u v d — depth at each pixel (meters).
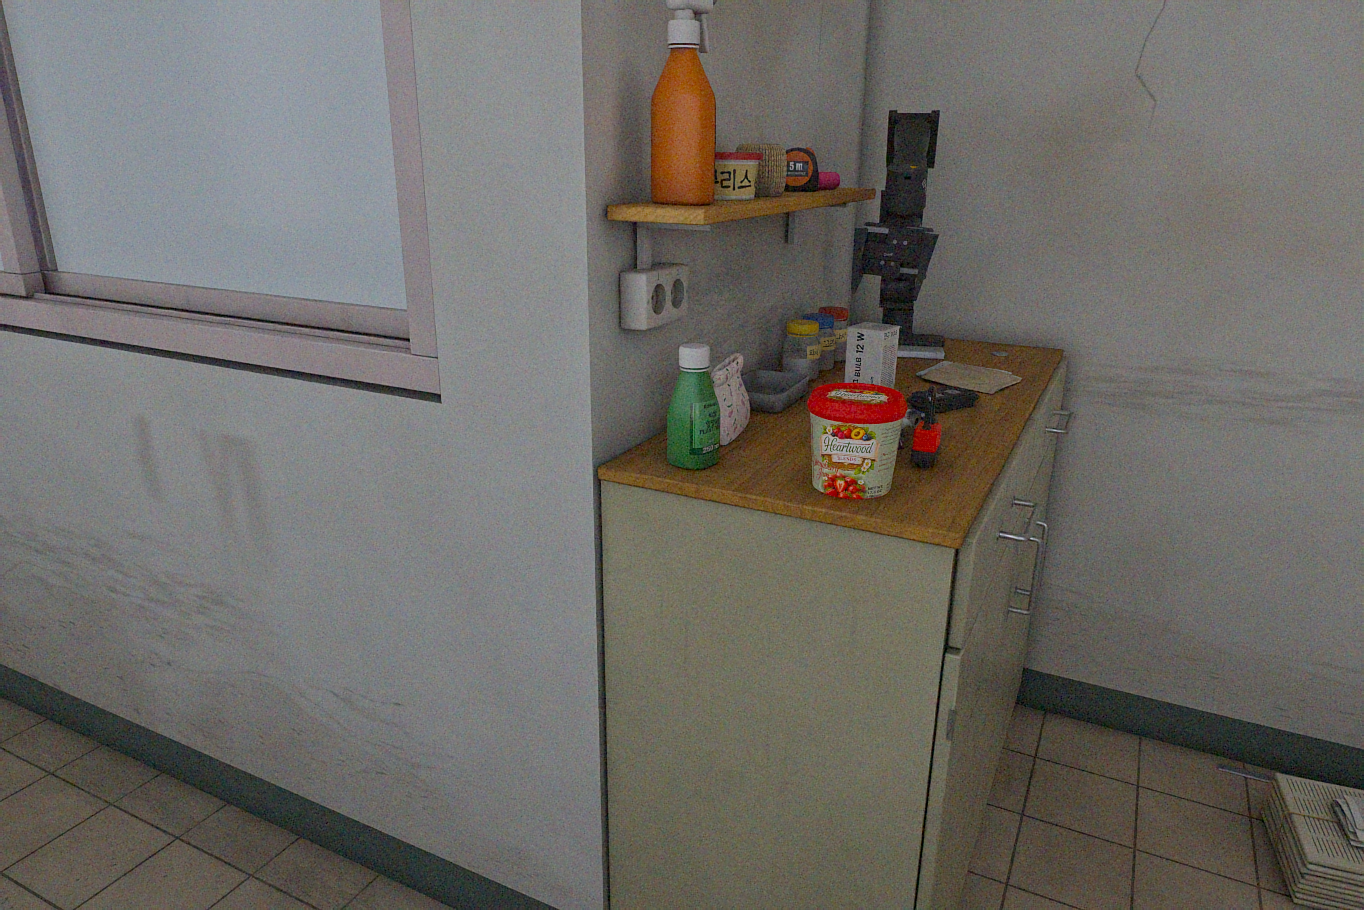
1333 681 1.815
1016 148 1.803
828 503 1.036
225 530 1.539
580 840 1.355
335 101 1.271
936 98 1.844
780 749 1.151
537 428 1.170
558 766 1.331
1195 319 1.746
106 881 1.596
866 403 1.025
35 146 1.607
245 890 1.580
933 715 1.039
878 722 1.075
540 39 1.012
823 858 1.169
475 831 1.462
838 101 1.764
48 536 1.813
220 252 1.467
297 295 1.414
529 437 1.180
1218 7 1.595
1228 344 1.733
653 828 1.293
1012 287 1.880
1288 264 1.654
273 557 1.499
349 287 1.360
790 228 1.610
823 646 1.080
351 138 1.277
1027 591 1.522
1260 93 1.602
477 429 1.217
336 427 1.342
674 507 1.120
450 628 1.353
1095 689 2.040
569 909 1.411
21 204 1.610
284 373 1.387
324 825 1.656
